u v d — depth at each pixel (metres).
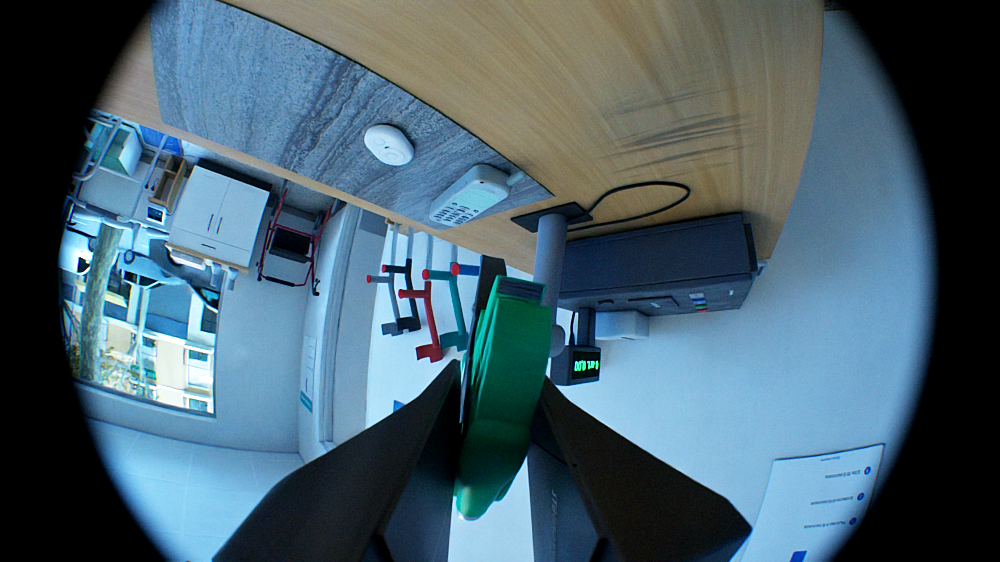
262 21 0.107
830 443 0.256
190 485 0.836
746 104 0.157
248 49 0.125
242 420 1.818
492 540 0.713
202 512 0.693
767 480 0.333
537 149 0.277
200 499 0.784
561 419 0.058
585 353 0.485
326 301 2.094
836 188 0.346
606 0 0.116
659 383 0.580
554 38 0.152
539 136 0.257
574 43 0.153
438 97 0.214
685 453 0.487
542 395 0.070
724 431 0.446
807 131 0.148
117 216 0.503
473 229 0.489
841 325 0.313
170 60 0.092
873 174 0.259
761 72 0.122
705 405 0.495
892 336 0.201
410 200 0.396
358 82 0.189
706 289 0.346
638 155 0.262
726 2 0.086
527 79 0.191
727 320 0.511
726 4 0.087
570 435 0.052
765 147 0.194
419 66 0.181
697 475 0.449
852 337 0.286
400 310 1.312
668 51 0.140
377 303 1.479
